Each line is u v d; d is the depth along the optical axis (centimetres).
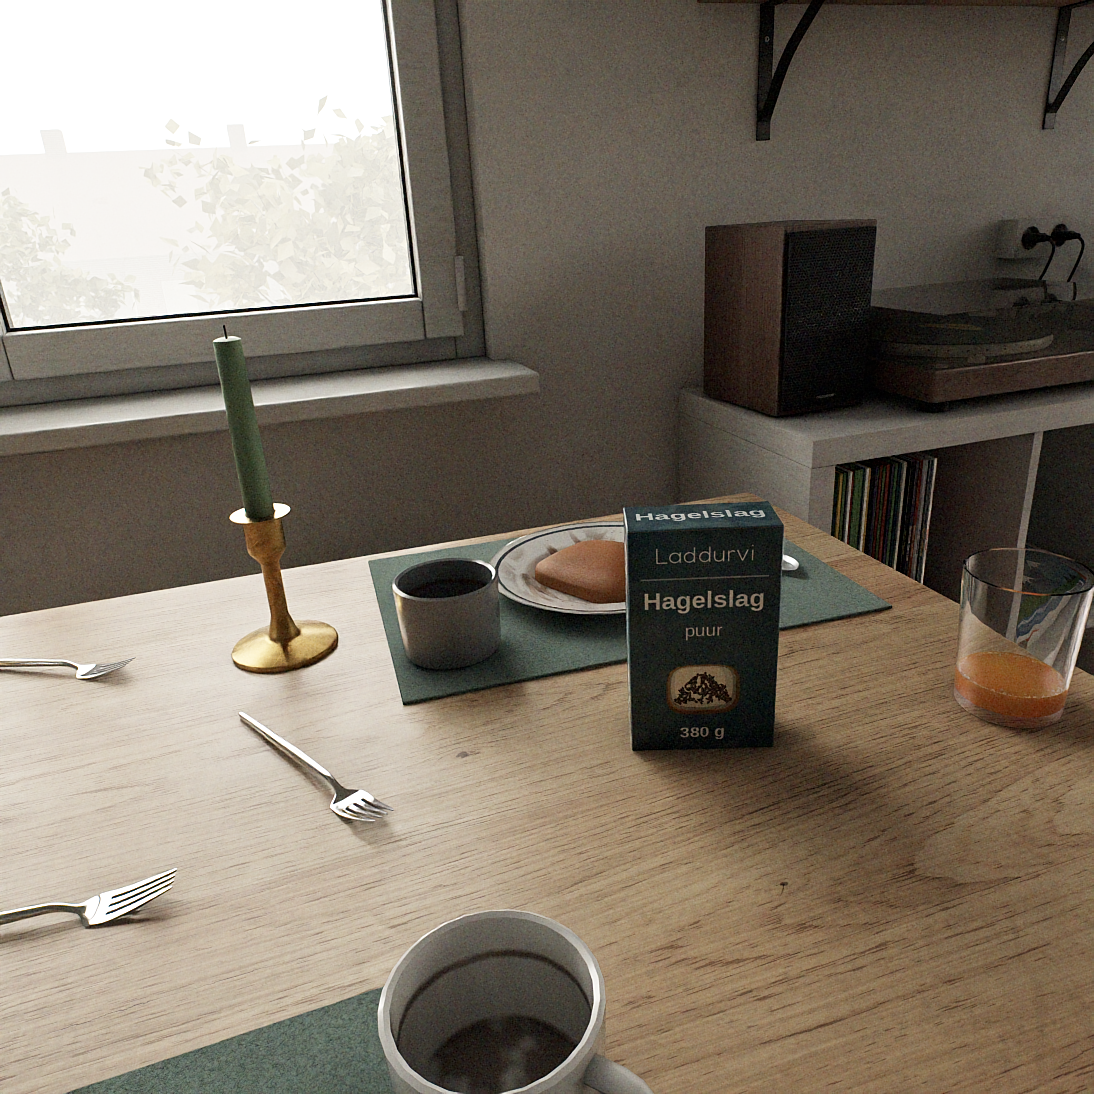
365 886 43.8
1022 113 149.6
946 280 156.3
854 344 121.2
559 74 123.6
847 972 37.4
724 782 50.0
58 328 119.0
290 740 56.6
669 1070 33.7
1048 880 41.7
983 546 135.2
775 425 118.6
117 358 120.0
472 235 131.6
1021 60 146.1
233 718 59.5
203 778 53.2
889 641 64.5
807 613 68.9
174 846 47.5
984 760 50.6
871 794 48.3
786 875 43.0
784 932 39.6
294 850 46.7
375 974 38.7
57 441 105.6
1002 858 43.2
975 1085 32.4
